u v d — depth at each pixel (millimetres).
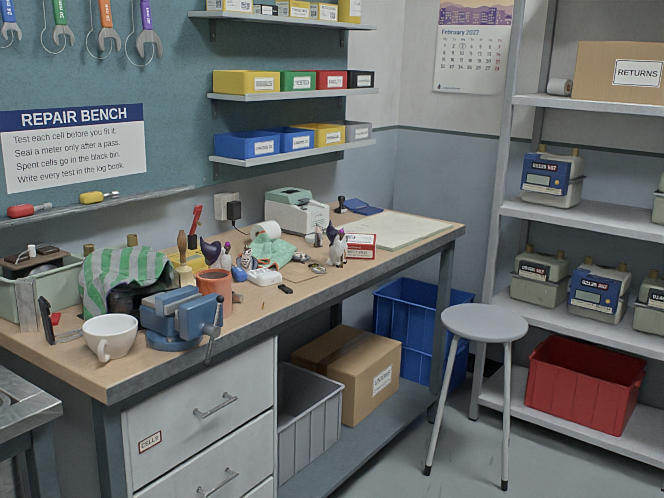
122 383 1215
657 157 2434
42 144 1592
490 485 2306
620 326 2399
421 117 2989
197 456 1492
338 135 2355
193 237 1883
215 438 1525
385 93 2925
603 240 2624
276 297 1649
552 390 2527
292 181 2500
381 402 2539
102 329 1344
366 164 2916
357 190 2898
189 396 1422
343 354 2468
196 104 1975
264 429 1682
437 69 2880
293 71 2233
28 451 1197
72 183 1682
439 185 3015
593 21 2457
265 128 2240
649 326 2324
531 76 2646
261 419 1662
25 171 1570
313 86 2177
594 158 2572
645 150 2453
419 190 3085
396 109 3034
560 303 2608
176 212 2046
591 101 2158
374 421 2420
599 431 2452
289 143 2134
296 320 1709
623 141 2493
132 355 1314
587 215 2334
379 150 2983
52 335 1344
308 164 2501
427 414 2680
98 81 1683
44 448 1198
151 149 1870
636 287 2589
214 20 1959
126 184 1823
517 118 2721
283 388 2419
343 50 2536
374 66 2806
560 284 2504
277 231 2090
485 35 2717
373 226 2310
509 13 2637
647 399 2664
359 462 2174
